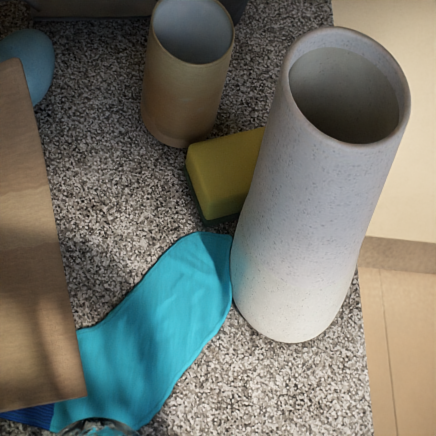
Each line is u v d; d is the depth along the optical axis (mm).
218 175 1085
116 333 1016
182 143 1129
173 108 1095
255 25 1239
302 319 1011
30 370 981
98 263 1053
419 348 2133
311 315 1009
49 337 1000
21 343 992
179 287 1053
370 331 2132
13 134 1074
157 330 1024
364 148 868
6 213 1054
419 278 2214
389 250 2172
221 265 1071
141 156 1123
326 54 940
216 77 1078
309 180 897
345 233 939
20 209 1057
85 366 995
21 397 967
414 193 2059
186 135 1121
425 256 2187
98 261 1054
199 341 1026
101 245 1064
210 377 1016
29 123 1073
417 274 2217
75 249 1056
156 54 1068
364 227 957
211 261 1074
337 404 1025
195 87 1074
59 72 1157
